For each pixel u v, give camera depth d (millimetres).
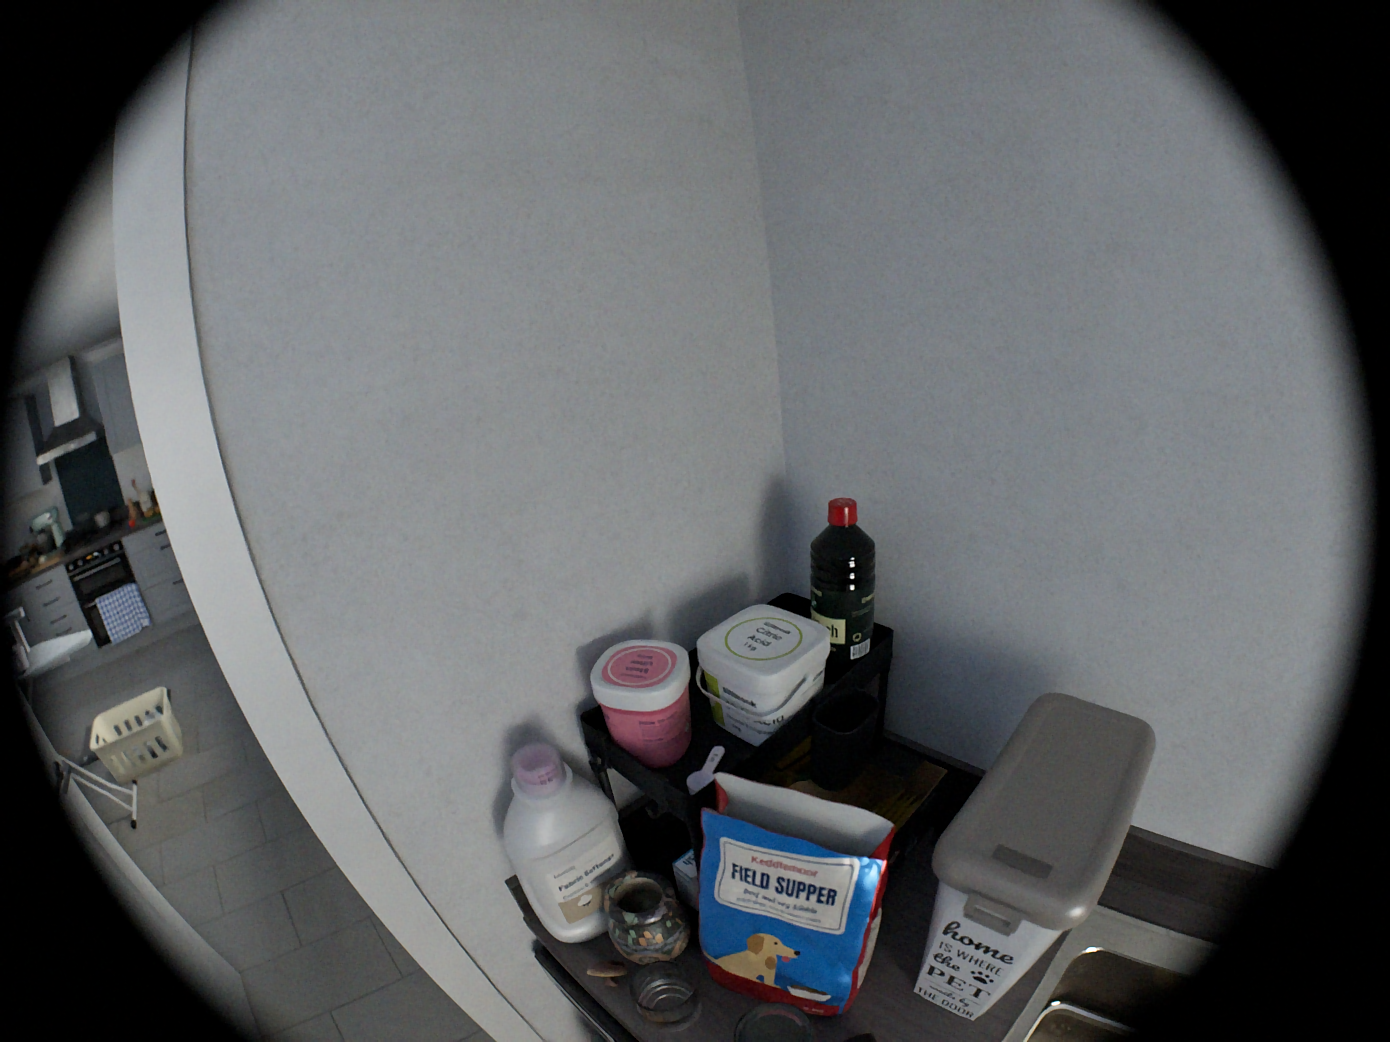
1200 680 517
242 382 422
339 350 481
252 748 2337
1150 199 425
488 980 702
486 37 480
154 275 329
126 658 3096
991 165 544
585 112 585
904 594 839
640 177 656
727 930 545
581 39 552
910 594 831
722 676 691
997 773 510
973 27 475
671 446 776
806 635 710
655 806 867
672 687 649
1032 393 611
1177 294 442
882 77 588
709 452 823
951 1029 492
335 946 1386
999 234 572
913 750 882
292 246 424
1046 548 652
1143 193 428
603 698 657
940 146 578
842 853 533
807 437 884
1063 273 534
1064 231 514
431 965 629
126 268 308
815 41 625
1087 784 465
